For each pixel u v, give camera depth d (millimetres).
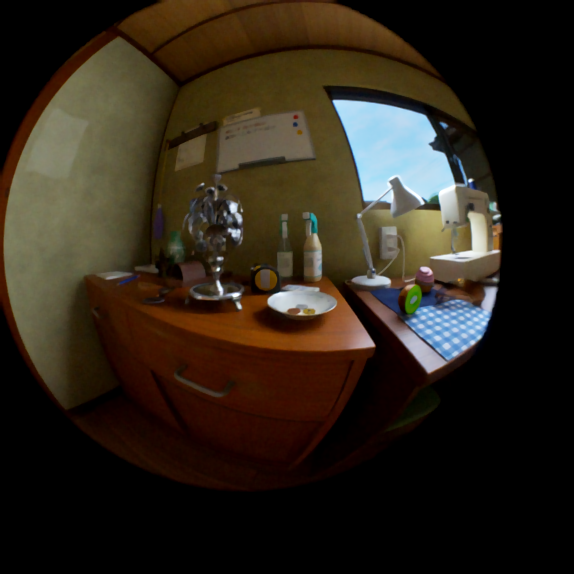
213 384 182
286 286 389
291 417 133
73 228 398
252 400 158
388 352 141
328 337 153
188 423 253
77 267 409
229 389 153
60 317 271
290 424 155
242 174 654
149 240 843
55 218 307
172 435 241
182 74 788
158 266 551
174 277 451
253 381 160
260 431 174
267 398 151
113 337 315
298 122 561
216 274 304
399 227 422
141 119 669
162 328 217
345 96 536
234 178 666
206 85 792
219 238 266
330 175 527
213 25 331
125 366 326
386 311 201
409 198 297
